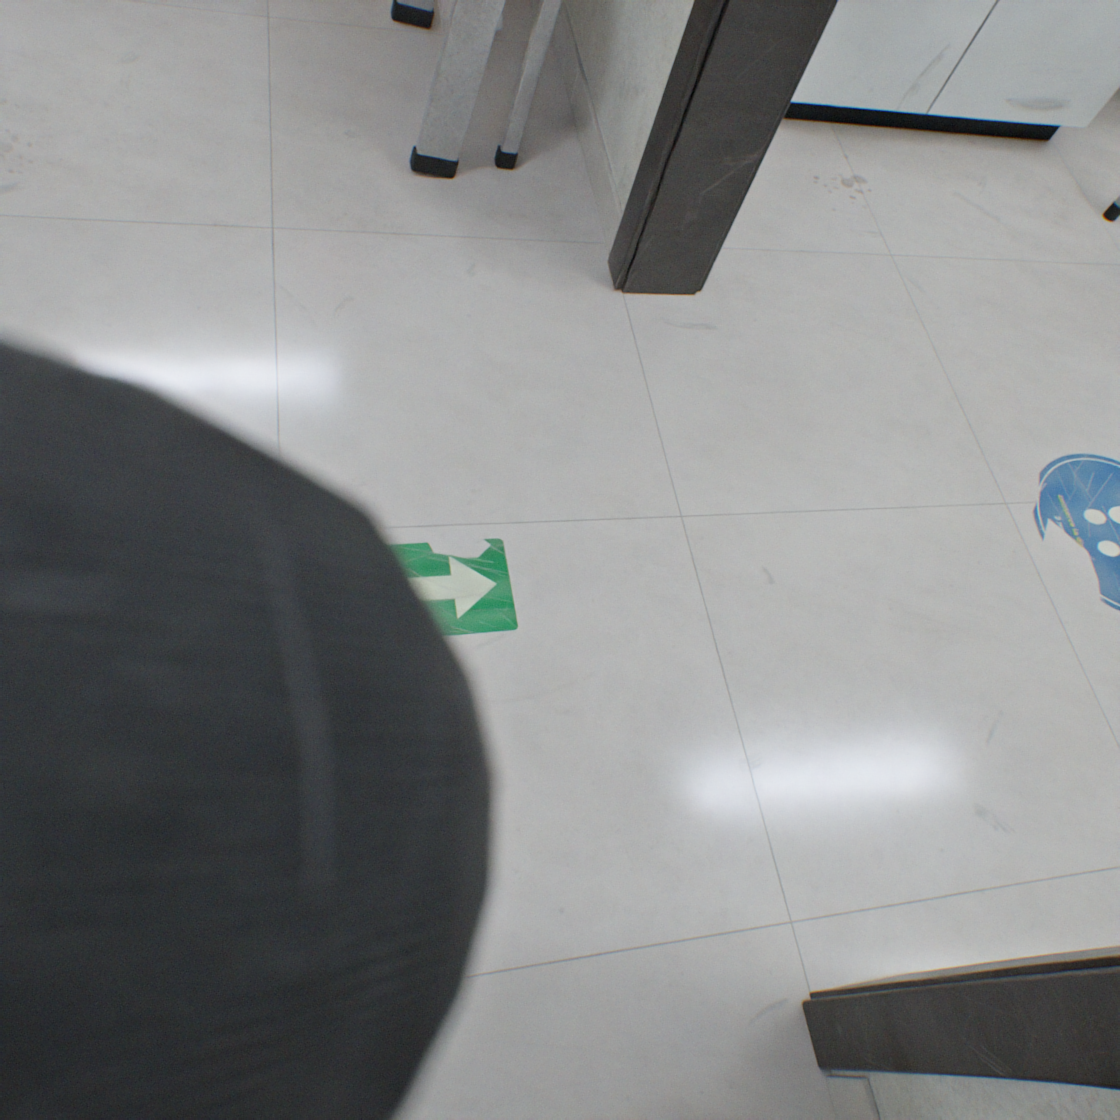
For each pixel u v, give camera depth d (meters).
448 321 1.298
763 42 1.064
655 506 1.213
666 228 1.297
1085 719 1.187
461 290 1.333
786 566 1.209
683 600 1.148
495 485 1.175
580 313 1.361
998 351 1.518
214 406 1.145
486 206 1.433
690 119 1.142
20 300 1.163
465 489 1.163
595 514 1.186
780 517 1.248
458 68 1.283
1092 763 1.155
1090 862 1.086
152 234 1.263
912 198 1.684
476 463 1.186
